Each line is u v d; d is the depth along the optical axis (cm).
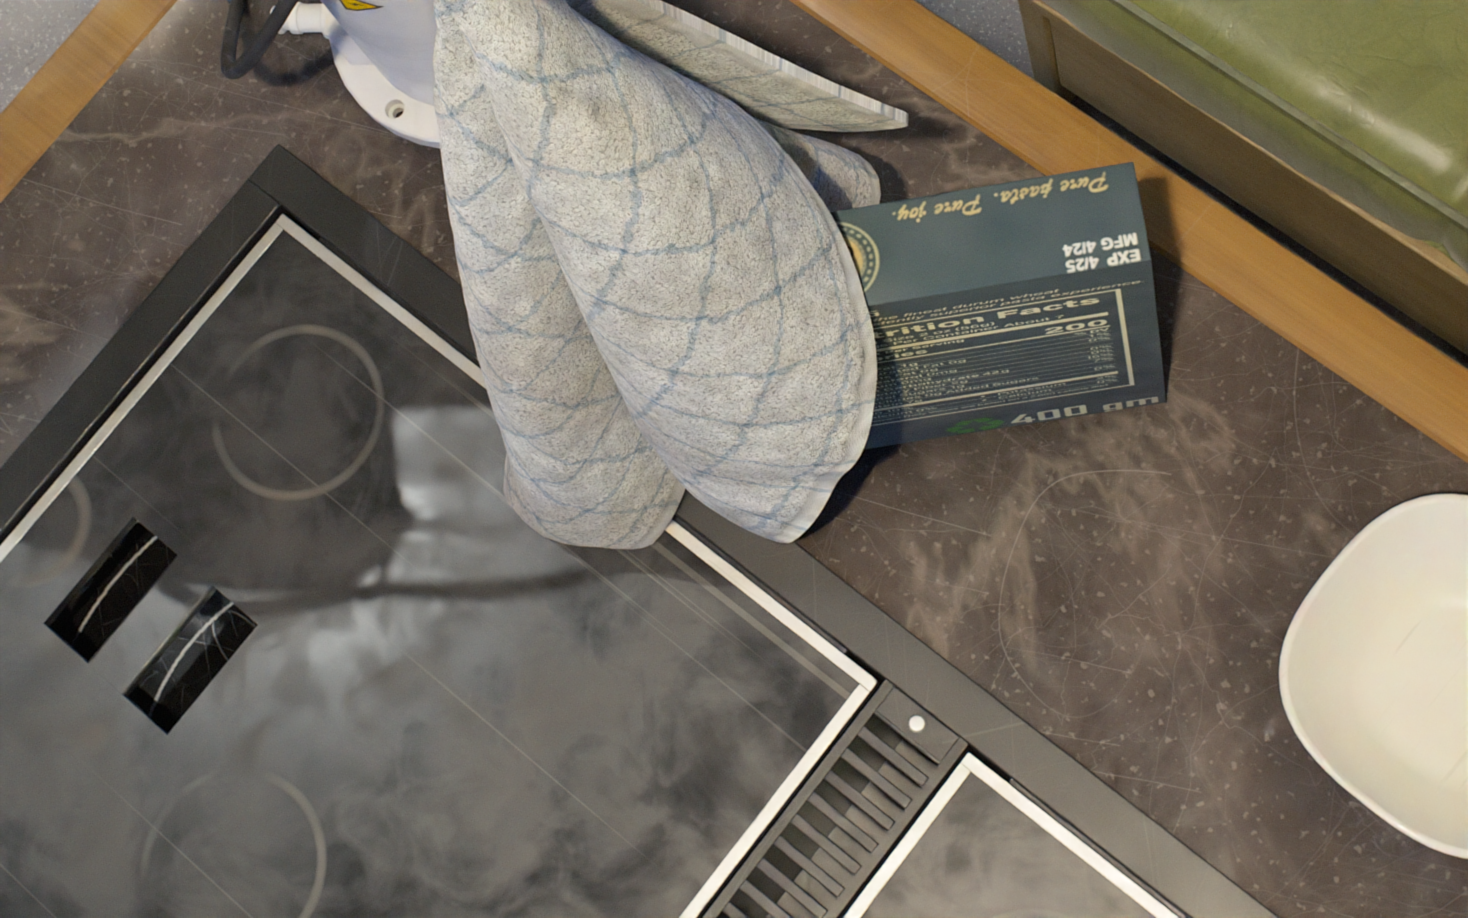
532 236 82.4
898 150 110.0
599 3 79.8
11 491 111.4
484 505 108.0
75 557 110.3
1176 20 145.0
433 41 106.0
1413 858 97.0
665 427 89.1
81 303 114.1
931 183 109.3
